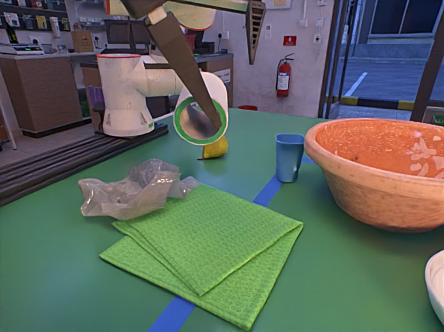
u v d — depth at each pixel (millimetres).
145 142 918
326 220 549
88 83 2792
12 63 3211
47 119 3563
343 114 4630
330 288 407
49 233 514
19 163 708
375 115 4567
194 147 887
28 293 402
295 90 3830
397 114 4614
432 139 628
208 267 418
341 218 556
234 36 3959
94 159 767
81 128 3935
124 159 802
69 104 3769
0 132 3082
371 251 475
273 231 493
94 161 762
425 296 400
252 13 323
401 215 481
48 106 3545
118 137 864
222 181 686
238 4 337
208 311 373
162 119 1163
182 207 556
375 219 515
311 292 401
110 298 391
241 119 1170
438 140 620
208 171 735
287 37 3653
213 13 520
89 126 4018
